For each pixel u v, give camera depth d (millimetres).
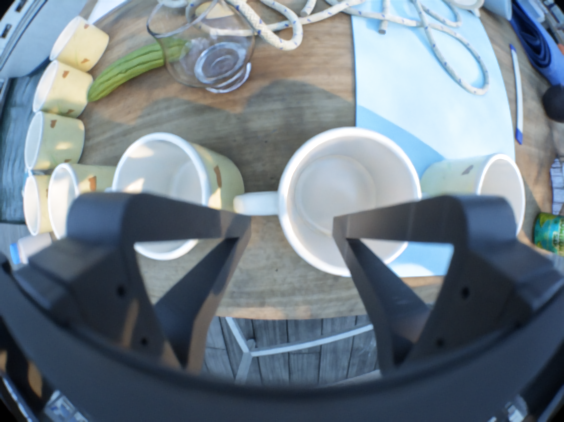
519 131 165
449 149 185
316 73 188
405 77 179
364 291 65
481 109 173
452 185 133
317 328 1056
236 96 195
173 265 220
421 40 169
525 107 160
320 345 1120
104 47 186
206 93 196
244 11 108
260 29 122
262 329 1074
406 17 165
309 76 189
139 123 203
